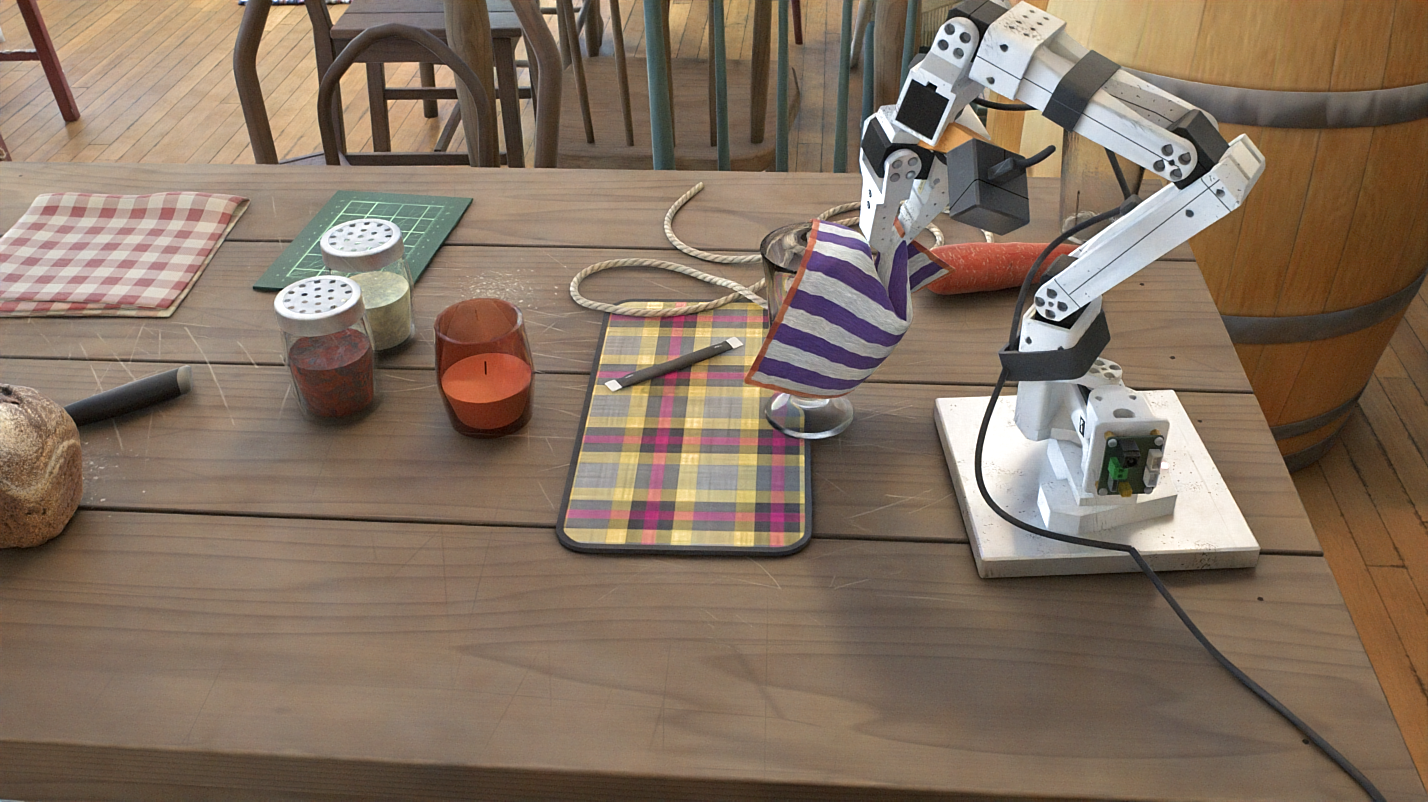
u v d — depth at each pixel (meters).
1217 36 1.635
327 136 1.606
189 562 0.828
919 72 0.746
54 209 1.217
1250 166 0.703
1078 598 0.787
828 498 0.867
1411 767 0.679
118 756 0.714
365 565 0.823
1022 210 0.739
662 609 0.786
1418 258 1.844
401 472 0.899
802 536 0.829
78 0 4.107
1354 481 2.054
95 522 0.862
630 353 1.004
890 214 0.827
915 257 0.890
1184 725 0.706
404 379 0.991
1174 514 0.819
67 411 0.935
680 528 0.838
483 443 0.924
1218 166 0.690
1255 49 1.626
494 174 1.276
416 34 1.548
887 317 0.840
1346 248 1.756
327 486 0.888
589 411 0.944
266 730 0.716
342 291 0.920
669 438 0.916
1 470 0.790
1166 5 1.653
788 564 0.816
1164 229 0.721
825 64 3.523
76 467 0.855
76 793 0.824
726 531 0.835
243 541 0.844
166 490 0.888
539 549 0.832
